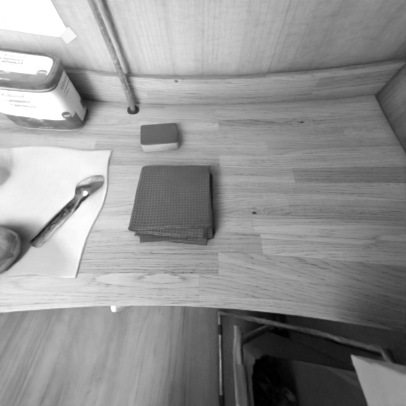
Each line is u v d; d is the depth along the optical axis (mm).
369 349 511
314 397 734
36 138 531
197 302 347
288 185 450
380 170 461
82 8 445
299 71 518
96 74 534
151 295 354
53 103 473
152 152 506
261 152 497
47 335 1116
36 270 381
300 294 350
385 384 177
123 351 1066
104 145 519
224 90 544
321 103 565
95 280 369
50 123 521
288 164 477
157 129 499
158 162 491
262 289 354
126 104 590
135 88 553
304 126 531
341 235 396
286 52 488
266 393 778
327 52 492
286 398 780
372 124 522
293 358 486
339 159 478
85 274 375
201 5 424
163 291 356
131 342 1079
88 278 371
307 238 394
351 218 411
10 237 380
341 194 436
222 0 417
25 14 467
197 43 474
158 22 448
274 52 487
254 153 496
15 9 463
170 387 1003
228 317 1110
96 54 511
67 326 1126
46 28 480
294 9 429
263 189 447
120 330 1103
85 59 523
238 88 539
